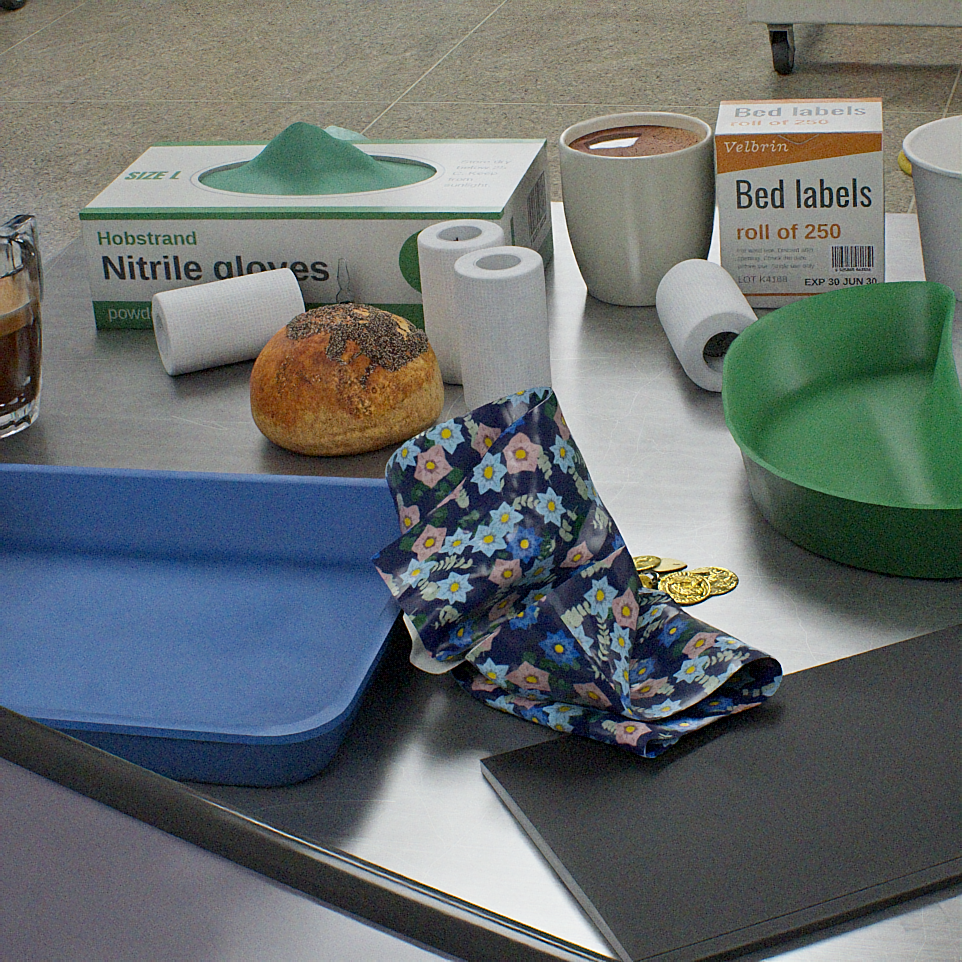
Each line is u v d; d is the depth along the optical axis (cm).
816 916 76.4
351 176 129.6
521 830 83.3
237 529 103.9
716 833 80.7
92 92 500.4
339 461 112.8
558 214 143.1
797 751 85.1
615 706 86.2
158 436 116.9
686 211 125.8
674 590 98.4
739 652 88.5
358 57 509.2
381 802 85.5
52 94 501.7
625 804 82.8
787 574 99.5
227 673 94.3
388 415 111.9
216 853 53.1
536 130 451.2
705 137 126.4
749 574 99.7
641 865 79.3
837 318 117.1
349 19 540.5
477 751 88.3
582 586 86.7
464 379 116.6
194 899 51.5
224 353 122.9
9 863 53.1
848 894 77.3
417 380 112.7
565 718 87.7
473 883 80.5
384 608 91.9
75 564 104.0
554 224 141.5
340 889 51.0
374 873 51.2
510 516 91.0
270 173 130.6
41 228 419.3
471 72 491.7
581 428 114.4
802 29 506.6
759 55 489.6
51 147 465.2
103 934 50.4
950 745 84.6
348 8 550.2
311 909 51.0
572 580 86.6
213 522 104.1
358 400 111.2
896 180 411.1
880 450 109.2
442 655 89.9
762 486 101.8
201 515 104.2
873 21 457.1
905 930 76.1
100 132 472.0
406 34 524.2
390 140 136.0
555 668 86.7
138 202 129.0
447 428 94.0
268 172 130.7
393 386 111.8
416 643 89.5
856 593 97.5
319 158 130.0
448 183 128.1
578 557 92.4
